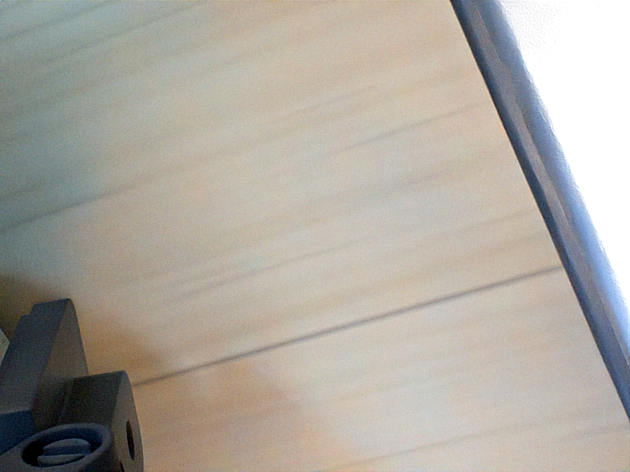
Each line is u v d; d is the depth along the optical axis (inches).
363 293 9.11
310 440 9.59
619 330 6.61
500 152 8.55
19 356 7.44
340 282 9.13
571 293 8.72
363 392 9.35
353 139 8.78
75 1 9.00
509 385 9.04
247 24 8.73
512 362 8.98
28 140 9.43
